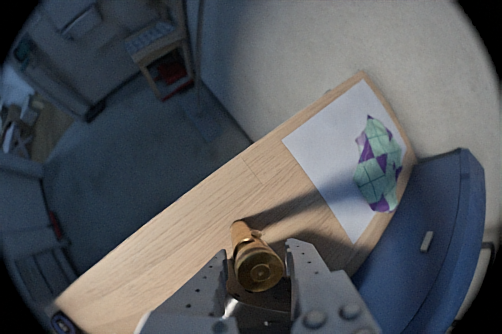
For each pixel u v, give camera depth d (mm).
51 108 830
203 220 144
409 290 65
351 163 181
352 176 178
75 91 651
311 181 168
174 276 126
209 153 1059
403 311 50
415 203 151
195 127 1078
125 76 982
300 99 470
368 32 172
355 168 181
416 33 92
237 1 337
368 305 92
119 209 877
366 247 164
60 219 704
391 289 87
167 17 720
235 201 152
